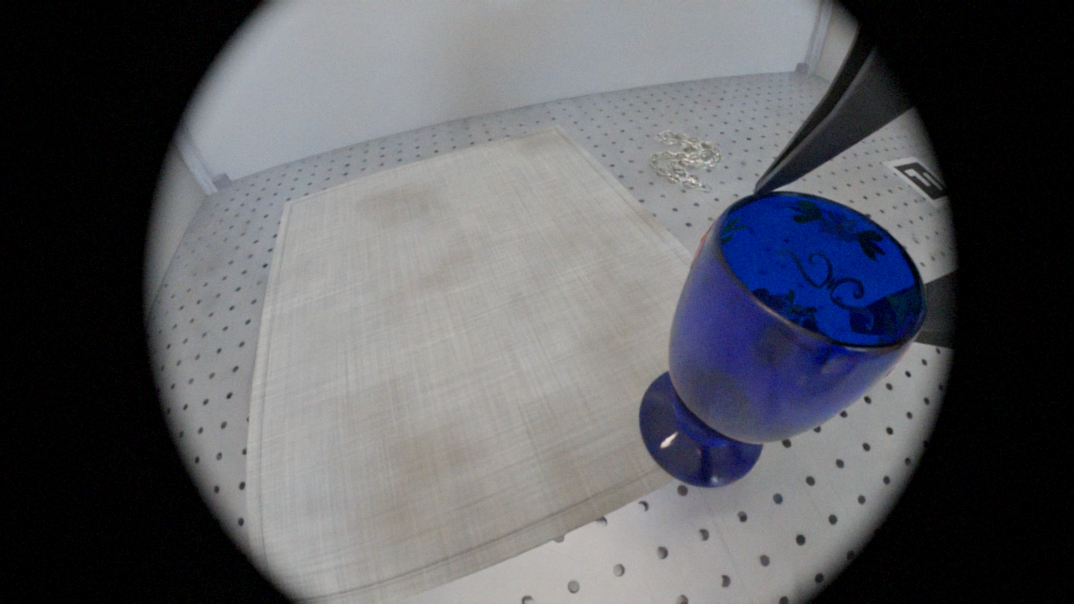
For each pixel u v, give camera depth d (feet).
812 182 1.242
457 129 1.671
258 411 0.773
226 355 0.893
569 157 1.415
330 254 1.126
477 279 1.010
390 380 0.816
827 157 0.303
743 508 0.603
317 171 1.523
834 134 0.283
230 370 0.860
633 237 1.084
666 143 1.443
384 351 0.870
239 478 0.673
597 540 0.592
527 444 0.706
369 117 1.599
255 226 1.286
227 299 1.035
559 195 1.250
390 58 1.446
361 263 1.086
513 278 1.004
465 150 1.510
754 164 1.332
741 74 1.989
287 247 1.169
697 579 0.537
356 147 1.643
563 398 0.764
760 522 0.584
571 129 1.591
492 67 1.608
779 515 0.587
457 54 1.521
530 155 1.445
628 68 1.794
